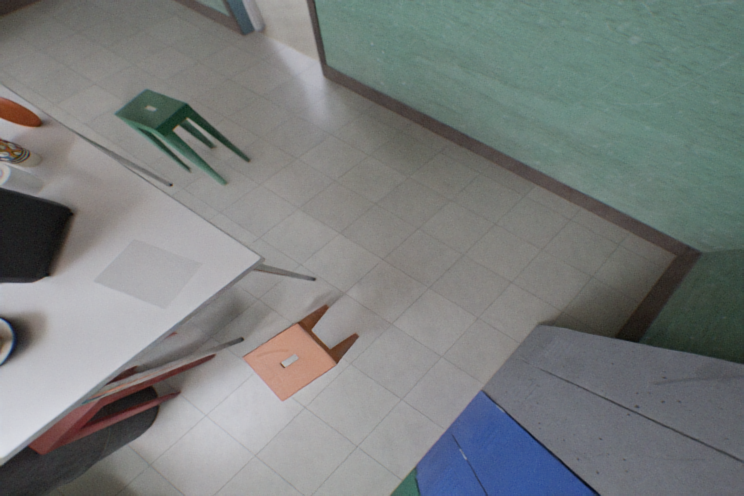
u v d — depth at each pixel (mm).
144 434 1002
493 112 1141
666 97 767
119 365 406
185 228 477
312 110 1501
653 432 523
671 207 1063
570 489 548
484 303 1179
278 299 1168
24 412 384
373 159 1405
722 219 990
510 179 1382
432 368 1092
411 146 1436
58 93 1508
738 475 402
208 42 1655
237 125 1459
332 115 1492
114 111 1475
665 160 920
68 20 1694
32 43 1626
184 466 974
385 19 1043
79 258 457
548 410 741
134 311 431
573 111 949
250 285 1185
